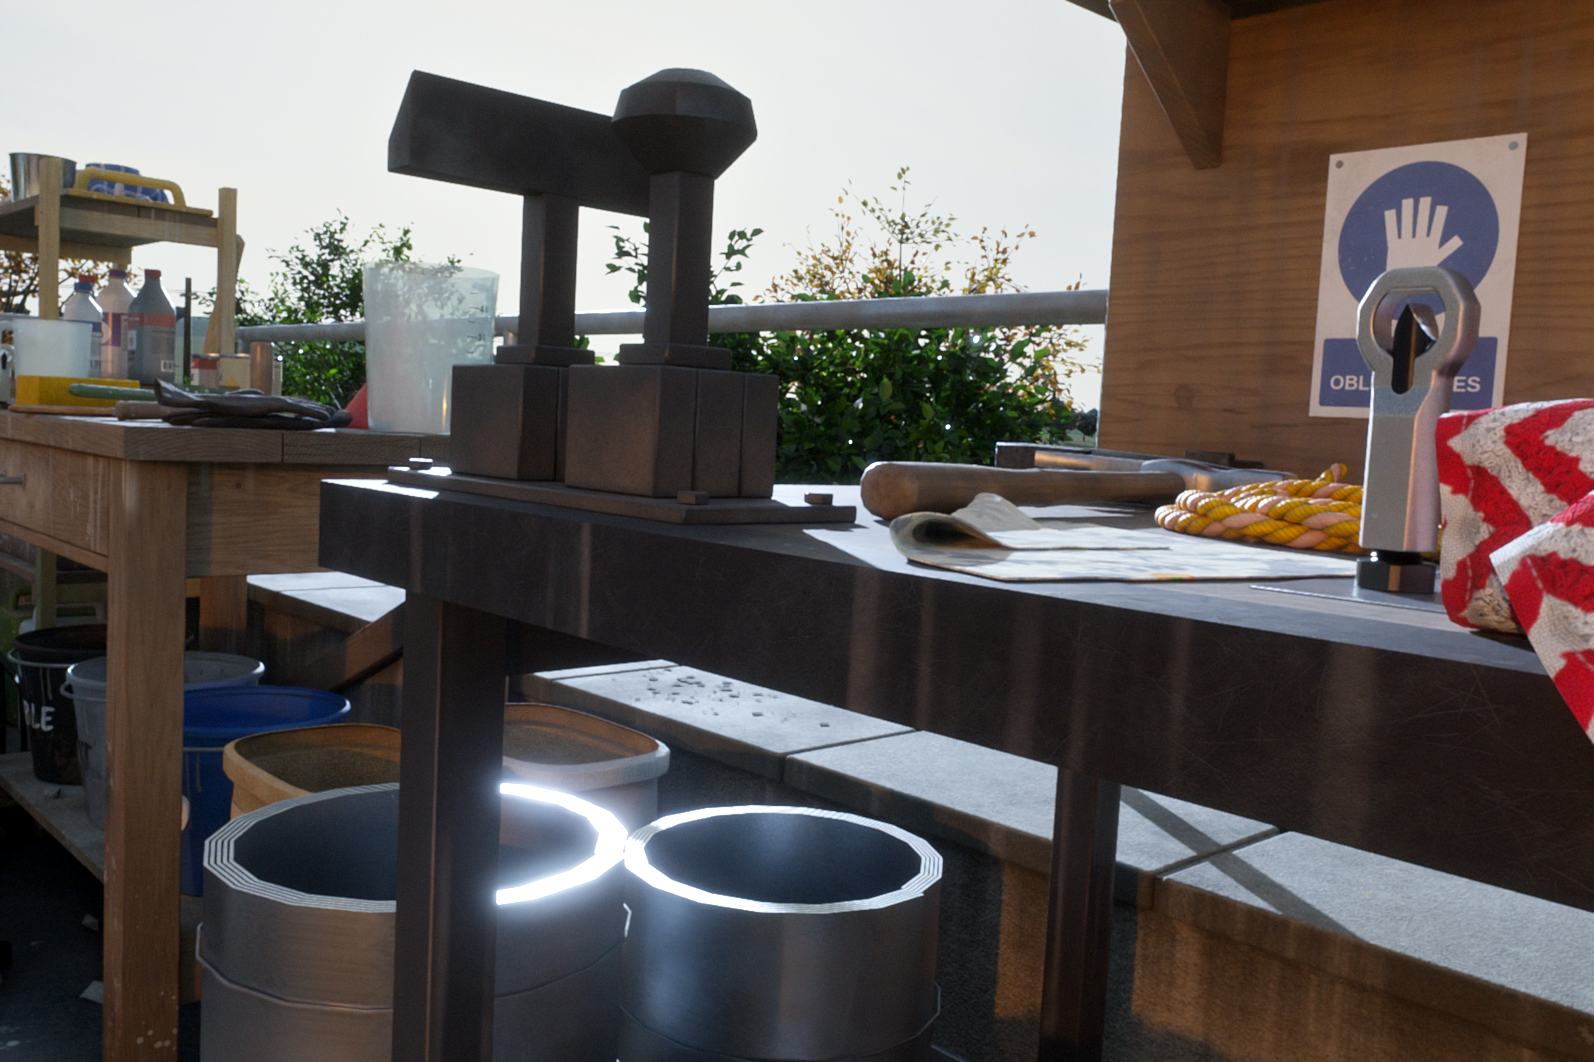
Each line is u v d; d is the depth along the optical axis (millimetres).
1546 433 310
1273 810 312
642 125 579
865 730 1731
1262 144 1060
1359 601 386
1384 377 420
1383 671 293
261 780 1423
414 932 700
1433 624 344
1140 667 338
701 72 587
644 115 574
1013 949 1353
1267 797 313
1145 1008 1241
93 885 2382
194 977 1703
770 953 1072
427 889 689
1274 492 719
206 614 2680
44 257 2531
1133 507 870
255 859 980
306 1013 825
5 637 3057
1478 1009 1011
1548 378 910
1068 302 1581
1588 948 1086
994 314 1663
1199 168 1098
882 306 1803
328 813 1045
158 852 1644
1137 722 339
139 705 1613
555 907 871
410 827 701
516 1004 855
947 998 1418
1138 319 1145
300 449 1684
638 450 575
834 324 1877
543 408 653
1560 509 306
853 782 1496
